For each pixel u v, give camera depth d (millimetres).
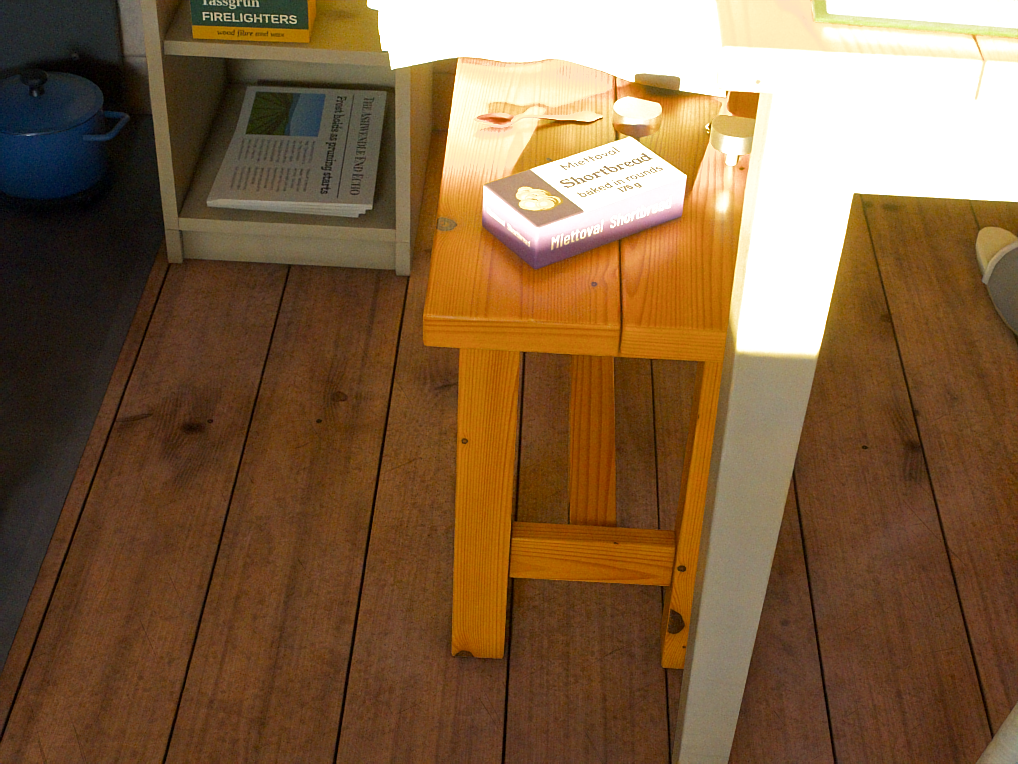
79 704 1504
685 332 1235
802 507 1755
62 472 1743
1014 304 2006
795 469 1803
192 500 1724
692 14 1507
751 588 1267
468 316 1235
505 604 1521
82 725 1486
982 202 2258
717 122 1406
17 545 1653
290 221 2025
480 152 1423
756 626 1294
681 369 1935
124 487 1736
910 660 1589
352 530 1699
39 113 2068
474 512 1449
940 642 1609
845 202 1044
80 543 1668
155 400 1851
